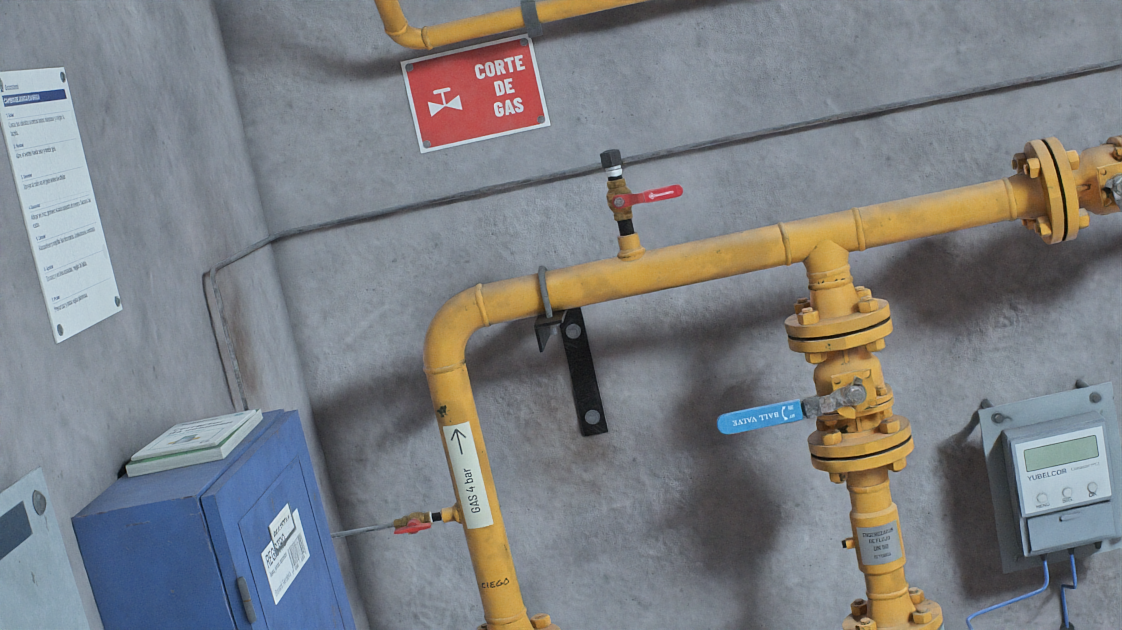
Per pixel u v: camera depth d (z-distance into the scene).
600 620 2.654
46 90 1.740
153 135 2.092
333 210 2.553
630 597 2.644
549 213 2.536
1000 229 2.502
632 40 2.480
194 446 1.736
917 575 2.612
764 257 2.251
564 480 2.614
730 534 2.616
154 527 1.588
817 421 2.356
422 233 2.553
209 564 1.592
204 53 2.396
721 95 2.488
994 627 2.622
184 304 2.089
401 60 2.505
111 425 1.756
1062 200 2.187
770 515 2.606
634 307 2.556
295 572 1.793
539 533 2.632
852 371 2.232
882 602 2.334
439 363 2.302
